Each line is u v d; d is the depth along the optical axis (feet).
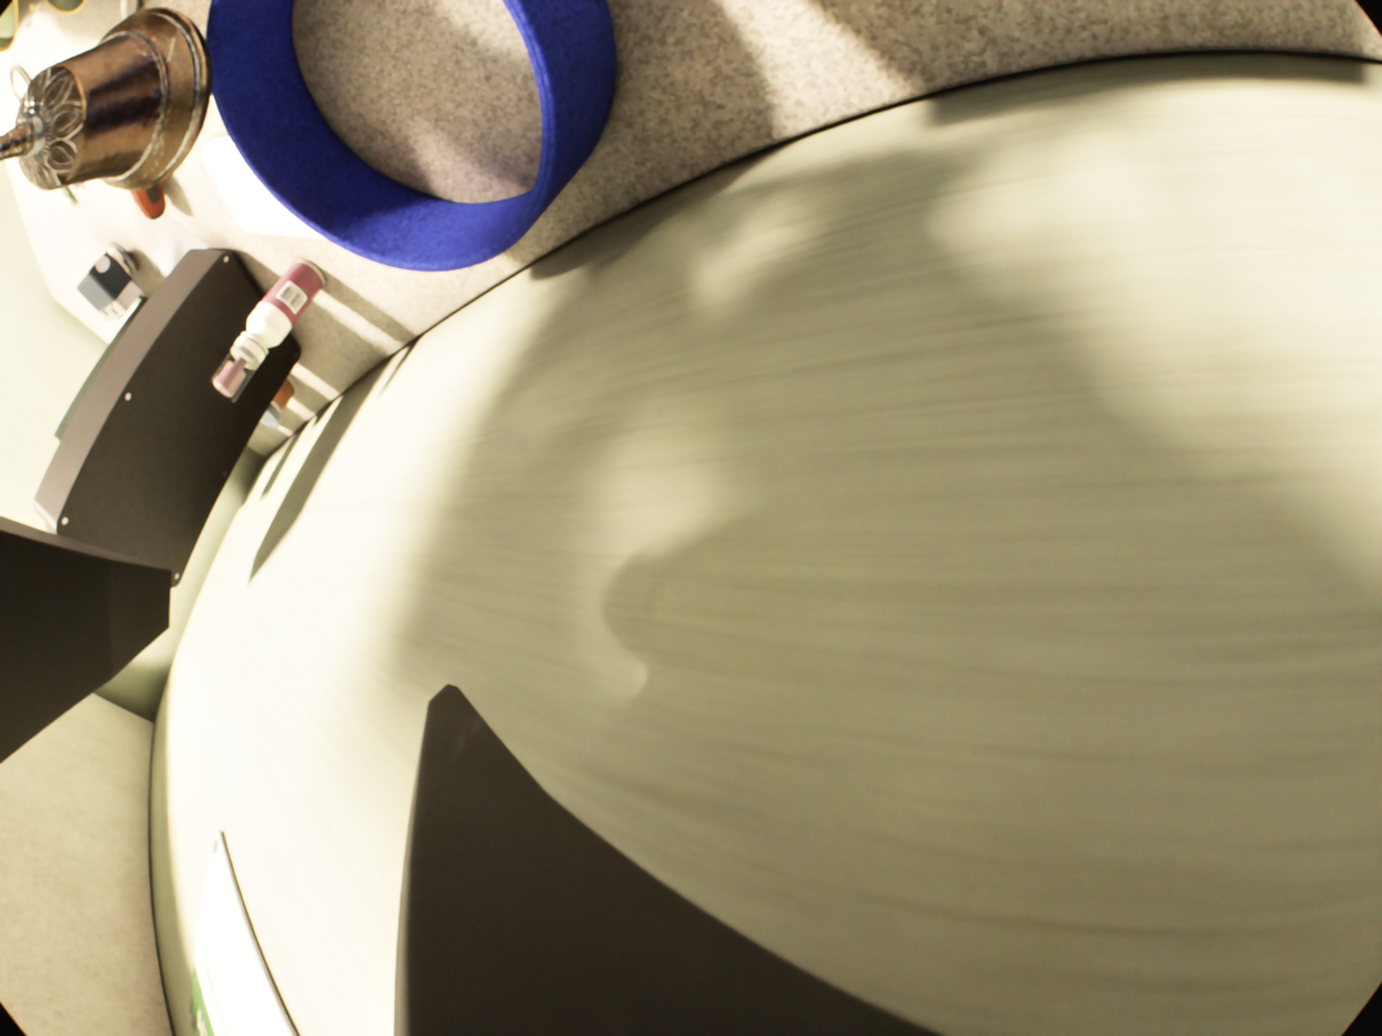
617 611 0.328
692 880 0.211
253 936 0.390
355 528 0.742
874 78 0.444
